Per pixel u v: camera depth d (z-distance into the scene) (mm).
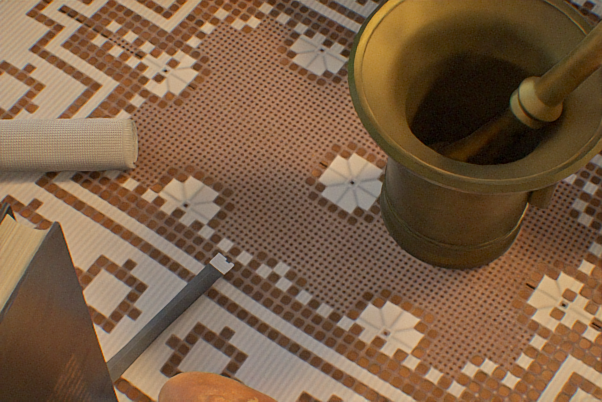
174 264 671
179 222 685
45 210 686
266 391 631
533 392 636
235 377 635
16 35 753
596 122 572
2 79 735
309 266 672
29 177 698
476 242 645
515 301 664
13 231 442
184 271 669
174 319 647
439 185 553
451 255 658
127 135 686
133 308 656
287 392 631
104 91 732
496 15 615
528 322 658
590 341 652
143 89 735
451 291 666
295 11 770
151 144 713
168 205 690
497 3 614
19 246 438
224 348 645
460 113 671
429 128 678
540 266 676
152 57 747
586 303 664
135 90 734
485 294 665
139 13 766
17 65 741
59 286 463
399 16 605
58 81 735
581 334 654
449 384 637
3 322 421
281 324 652
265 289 664
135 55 749
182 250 675
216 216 688
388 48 598
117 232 681
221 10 769
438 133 686
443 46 621
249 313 655
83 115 722
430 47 617
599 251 682
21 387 461
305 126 723
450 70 637
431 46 617
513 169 561
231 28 762
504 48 621
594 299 666
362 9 772
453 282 670
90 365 535
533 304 663
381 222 688
